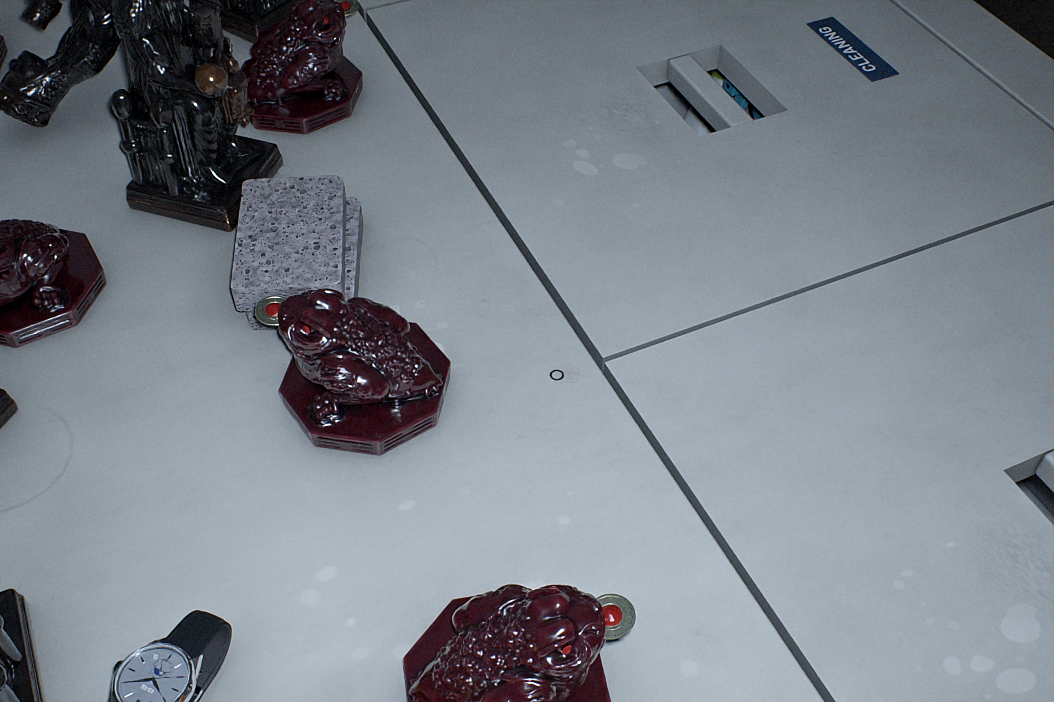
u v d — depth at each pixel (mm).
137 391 716
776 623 620
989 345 751
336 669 591
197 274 787
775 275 794
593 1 1030
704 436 698
